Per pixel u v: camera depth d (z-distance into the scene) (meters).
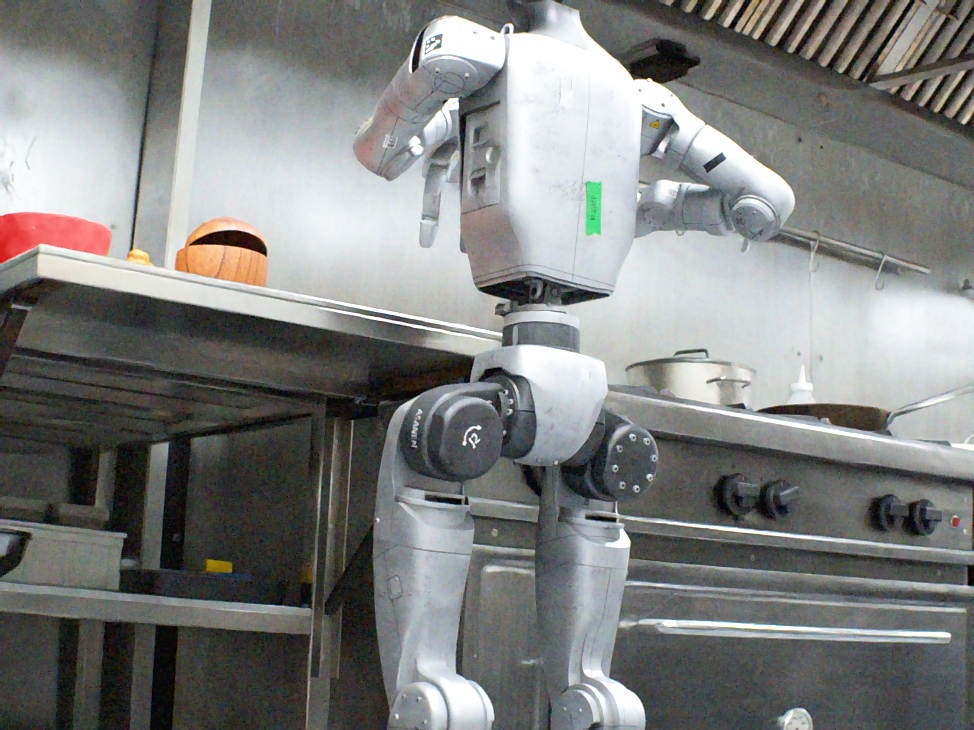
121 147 3.333
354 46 3.510
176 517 3.108
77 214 3.254
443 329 1.932
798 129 4.373
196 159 3.237
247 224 1.992
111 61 3.342
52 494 3.142
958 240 4.765
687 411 2.515
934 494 2.958
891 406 4.463
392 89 1.825
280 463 2.736
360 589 2.467
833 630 2.609
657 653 2.452
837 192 4.438
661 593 2.472
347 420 2.425
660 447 2.545
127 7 3.380
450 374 2.173
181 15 3.318
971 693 2.918
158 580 2.275
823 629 2.595
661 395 2.504
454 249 3.603
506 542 2.347
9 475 3.092
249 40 3.348
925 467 2.864
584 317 3.809
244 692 2.722
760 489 2.671
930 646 2.859
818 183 4.393
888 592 2.800
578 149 1.783
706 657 2.513
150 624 2.873
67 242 1.863
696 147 1.902
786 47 4.017
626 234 1.824
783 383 4.199
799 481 2.732
